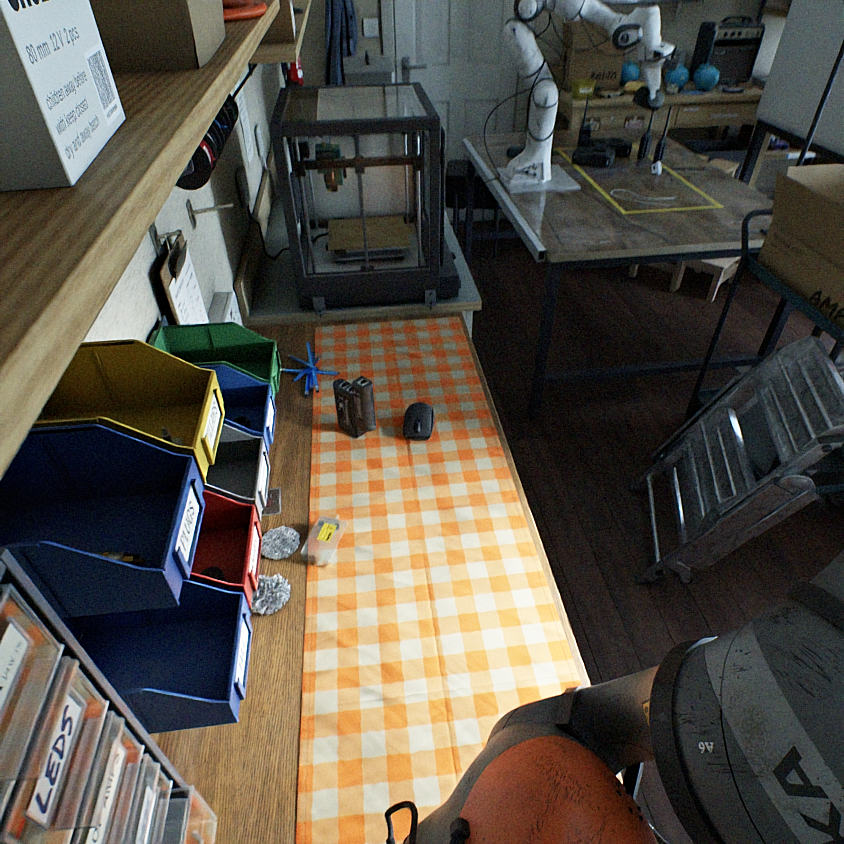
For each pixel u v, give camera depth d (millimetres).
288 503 1001
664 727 340
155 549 417
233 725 724
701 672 345
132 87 447
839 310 1637
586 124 3338
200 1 516
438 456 1084
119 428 425
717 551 1727
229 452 734
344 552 921
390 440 1120
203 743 708
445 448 1101
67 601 369
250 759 694
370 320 1463
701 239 2141
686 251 2120
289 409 1196
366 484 1032
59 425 416
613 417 2562
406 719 726
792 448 1583
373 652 794
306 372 1274
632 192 2521
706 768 315
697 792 321
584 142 2947
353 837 633
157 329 856
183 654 546
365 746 703
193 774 682
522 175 2591
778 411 1699
